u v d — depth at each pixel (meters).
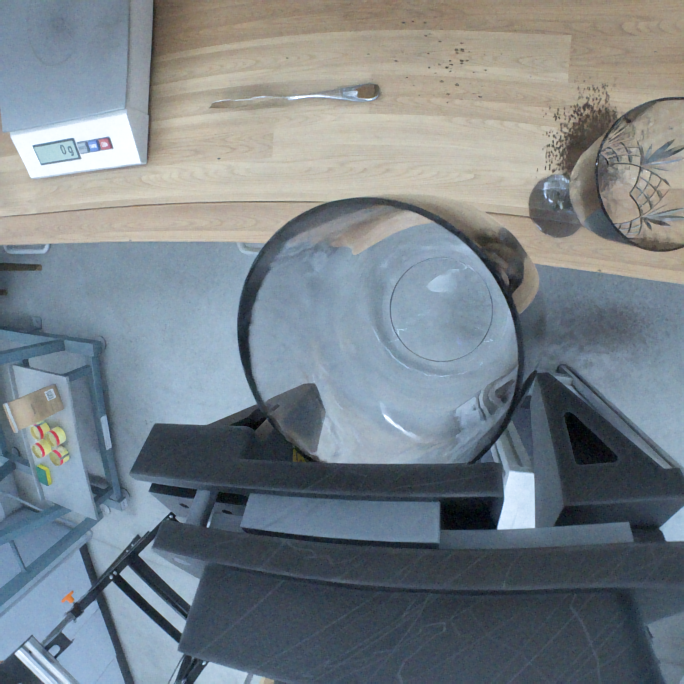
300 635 0.058
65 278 1.403
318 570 0.063
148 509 1.613
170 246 1.260
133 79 0.368
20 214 0.496
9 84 0.387
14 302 1.514
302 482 0.077
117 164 0.419
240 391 1.335
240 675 1.853
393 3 0.328
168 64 0.393
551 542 0.062
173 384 1.395
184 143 0.414
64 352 1.500
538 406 0.111
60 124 0.393
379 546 0.069
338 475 0.076
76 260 1.368
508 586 0.053
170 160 0.423
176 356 1.361
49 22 0.356
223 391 1.351
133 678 2.195
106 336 1.418
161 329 1.348
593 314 1.016
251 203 0.415
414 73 0.344
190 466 0.087
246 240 0.428
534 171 0.343
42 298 1.461
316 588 0.064
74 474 1.310
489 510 0.069
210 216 0.429
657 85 0.294
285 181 0.401
